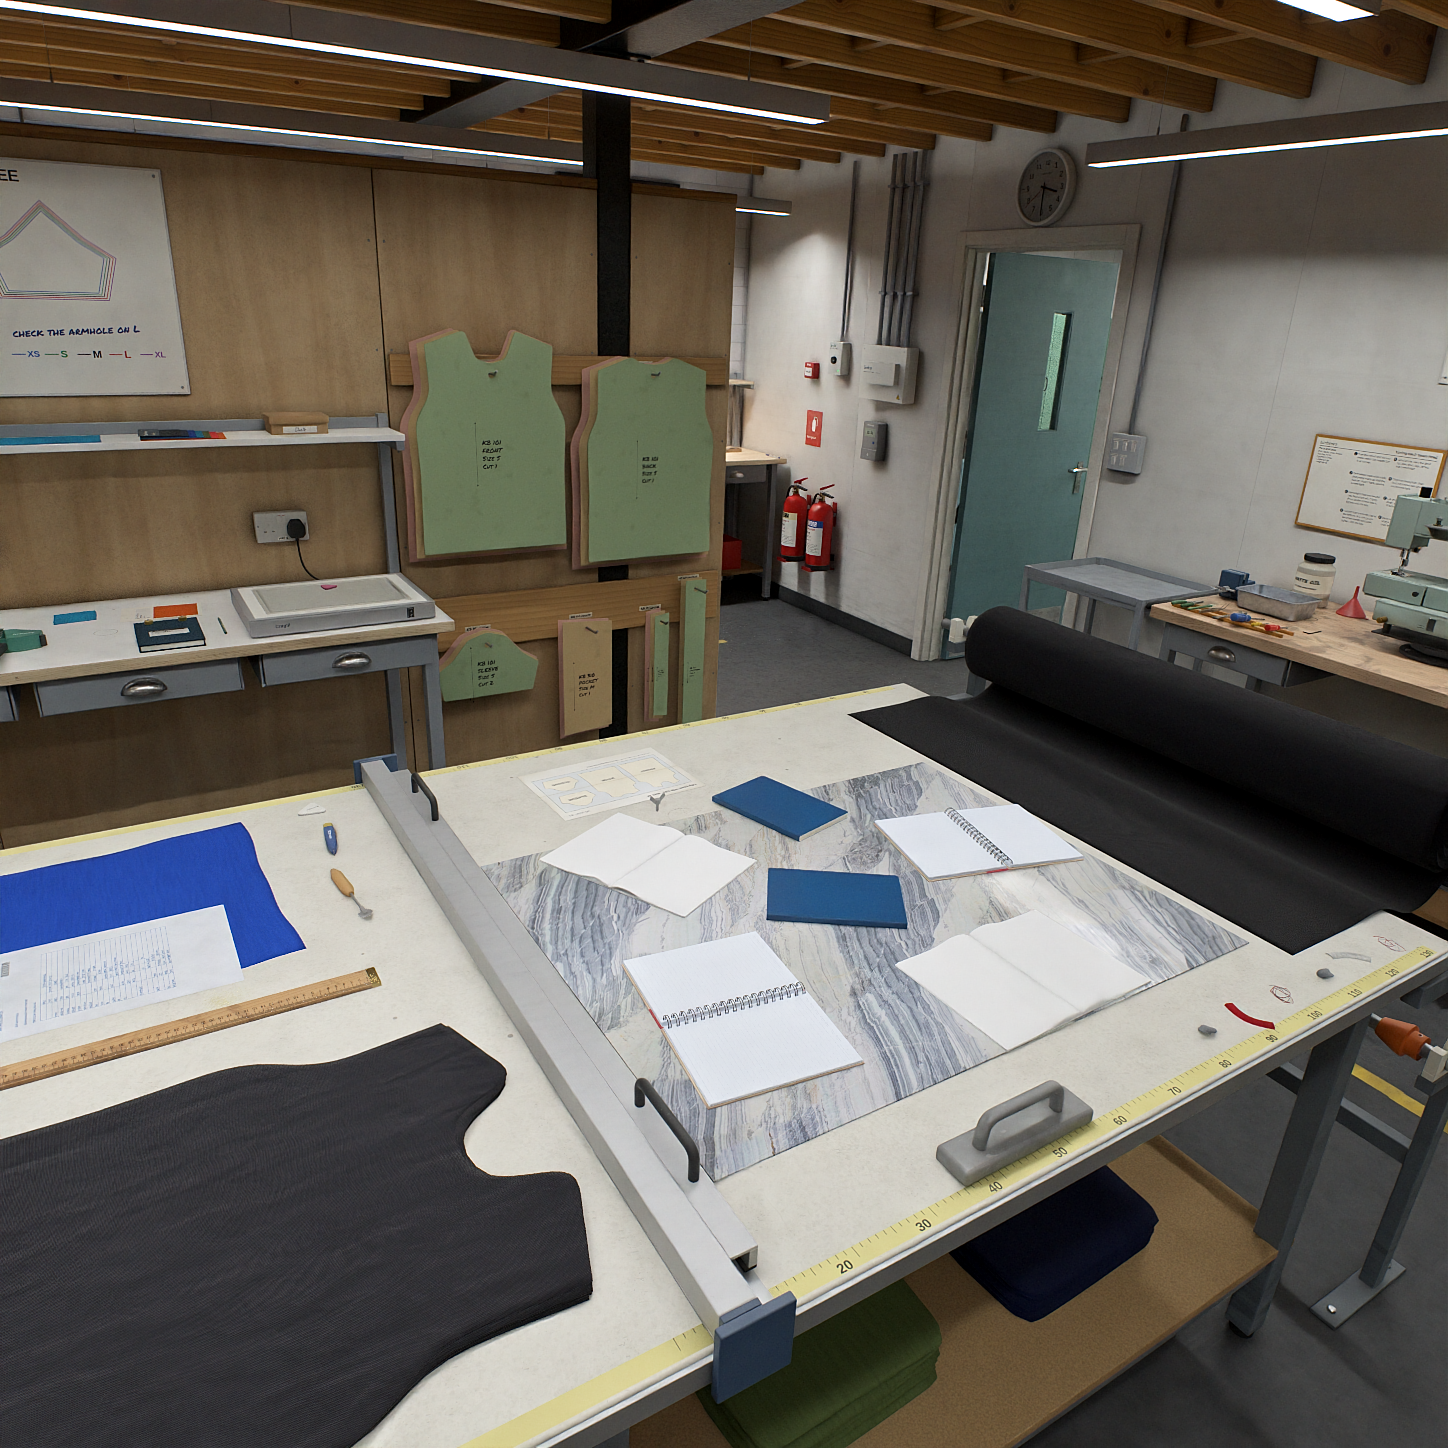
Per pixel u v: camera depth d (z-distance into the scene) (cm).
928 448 526.5
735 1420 143.6
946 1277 171.5
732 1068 122.4
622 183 326.1
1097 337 536.7
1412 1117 244.6
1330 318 348.3
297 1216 100.1
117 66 379.7
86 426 271.1
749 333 646.3
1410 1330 191.1
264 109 331.4
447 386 308.6
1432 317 321.6
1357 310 340.4
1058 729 237.0
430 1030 126.7
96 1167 104.4
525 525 336.4
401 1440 81.5
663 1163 105.3
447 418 311.8
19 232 252.4
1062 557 580.7
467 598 344.6
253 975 136.8
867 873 168.2
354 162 285.3
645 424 346.2
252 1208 100.7
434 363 304.3
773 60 356.8
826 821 182.3
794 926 152.8
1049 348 522.2
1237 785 195.1
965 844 176.8
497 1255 97.0
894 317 532.0
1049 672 227.0
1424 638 307.0
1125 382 421.4
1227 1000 140.3
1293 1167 173.5
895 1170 110.1
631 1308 93.5
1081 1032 132.8
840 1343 150.0
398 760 344.3
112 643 255.1
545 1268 95.9
